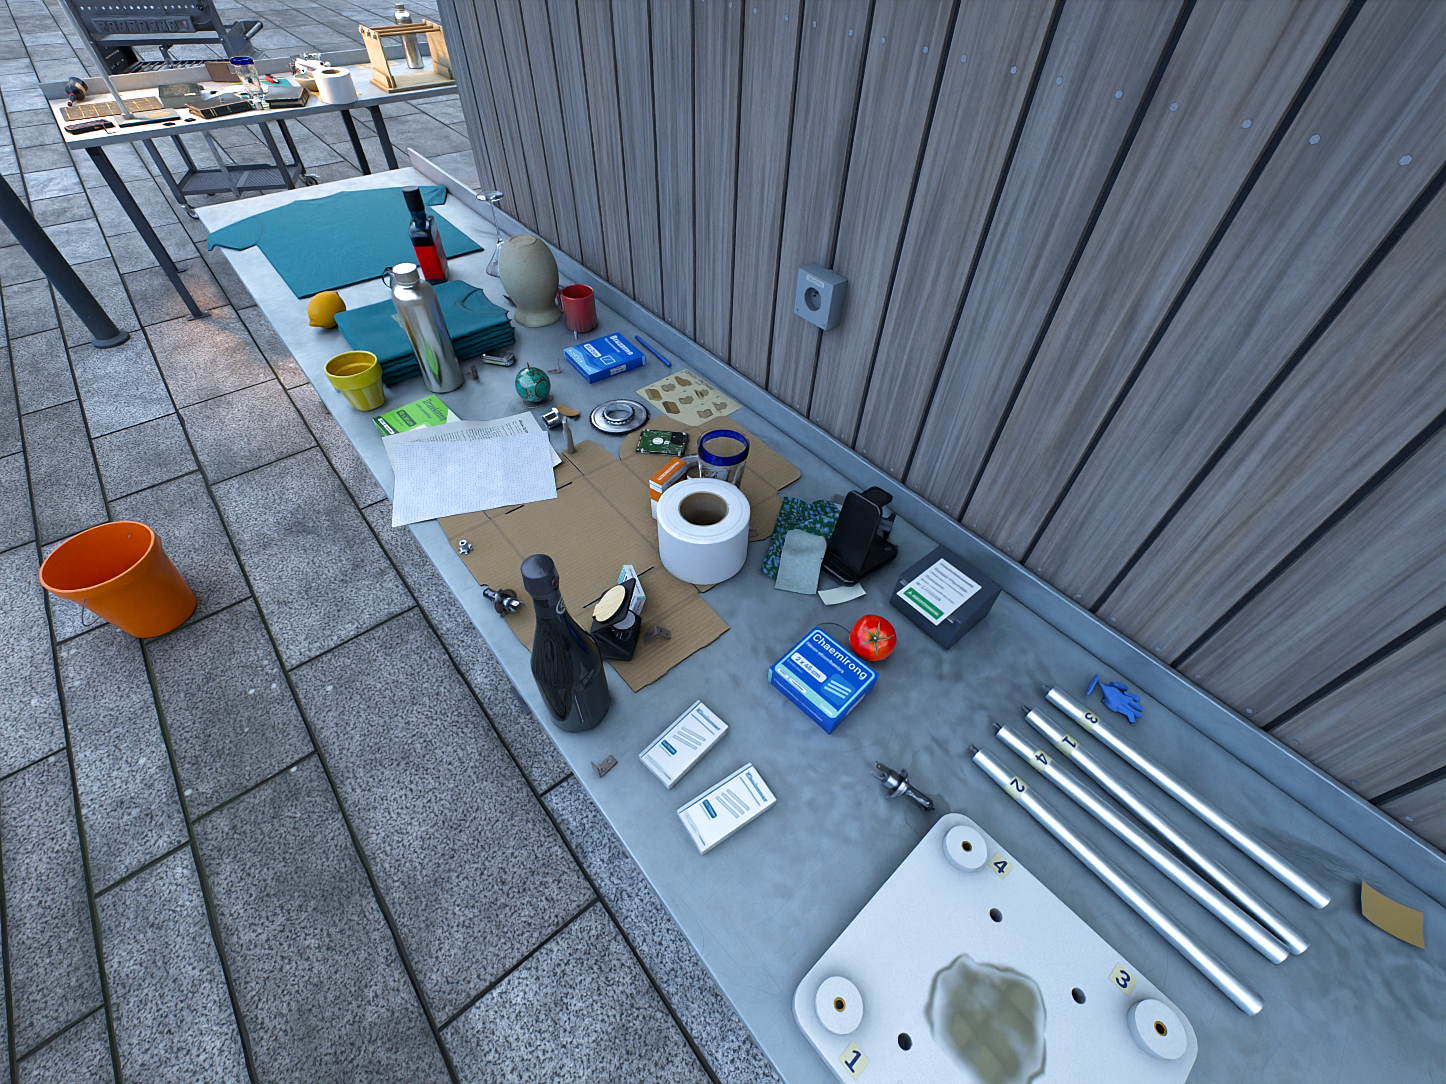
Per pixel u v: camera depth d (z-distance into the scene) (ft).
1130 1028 2.095
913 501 3.698
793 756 2.801
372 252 6.062
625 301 5.227
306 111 9.310
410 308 4.076
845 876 2.477
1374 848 2.567
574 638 2.443
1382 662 2.286
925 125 2.669
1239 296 2.114
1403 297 1.822
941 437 3.379
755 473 4.056
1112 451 2.694
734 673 3.076
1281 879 2.478
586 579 3.433
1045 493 3.044
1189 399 2.374
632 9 3.675
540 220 5.856
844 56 2.800
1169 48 1.975
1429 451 1.931
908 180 2.839
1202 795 2.731
